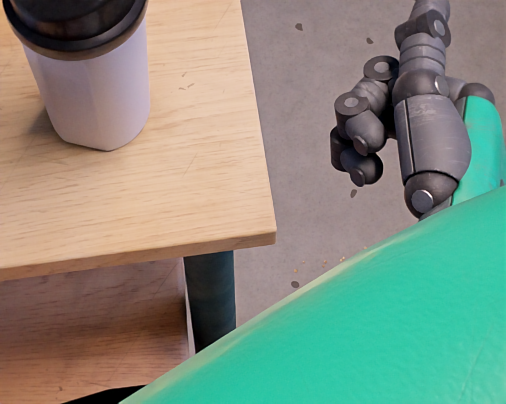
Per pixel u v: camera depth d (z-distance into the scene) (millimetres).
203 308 1212
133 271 1288
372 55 1904
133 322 1268
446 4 757
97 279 1285
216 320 1242
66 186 1008
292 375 66
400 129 707
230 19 1066
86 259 990
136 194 1005
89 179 1010
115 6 847
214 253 1093
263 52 1905
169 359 1253
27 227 994
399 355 65
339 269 76
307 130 1855
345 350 66
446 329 65
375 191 1818
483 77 1890
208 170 1013
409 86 710
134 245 989
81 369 1249
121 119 978
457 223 72
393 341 66
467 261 69
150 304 1275
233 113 1032
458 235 71
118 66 906
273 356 68
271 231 994
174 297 1278
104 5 837
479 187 687
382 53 1905
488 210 72
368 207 1809
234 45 1057
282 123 1860
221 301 1201
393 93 720
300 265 1775
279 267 1774
